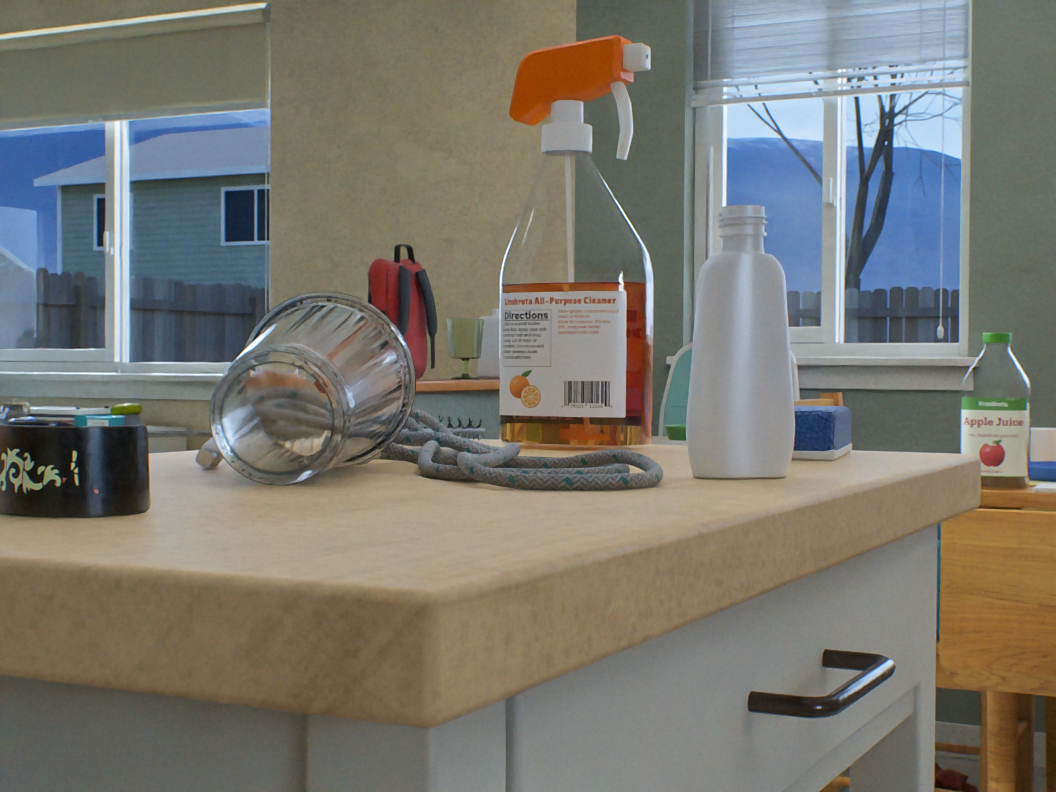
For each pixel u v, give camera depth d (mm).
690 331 4185
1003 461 2615
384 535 508
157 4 4918
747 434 768
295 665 402
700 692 602
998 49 3761
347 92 4603
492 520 559
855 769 968
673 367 3861
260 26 4784
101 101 5067
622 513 589
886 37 3910
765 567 613
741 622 643
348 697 394
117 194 5121
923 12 3855
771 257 774
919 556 931
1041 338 3727
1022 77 3737
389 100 4538
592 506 617
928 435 3851
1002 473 2616
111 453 565
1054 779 3250
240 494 664
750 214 769
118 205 5126
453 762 433
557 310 1024
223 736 464
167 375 4860
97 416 4742
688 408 774
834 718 771
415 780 427
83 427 560
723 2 4098
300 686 401
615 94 1031
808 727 731
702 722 604
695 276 4197
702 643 603
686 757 589
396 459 880
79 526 530
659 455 971
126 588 427
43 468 560
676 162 4139
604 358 1014
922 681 952
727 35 4096
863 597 817
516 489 699
